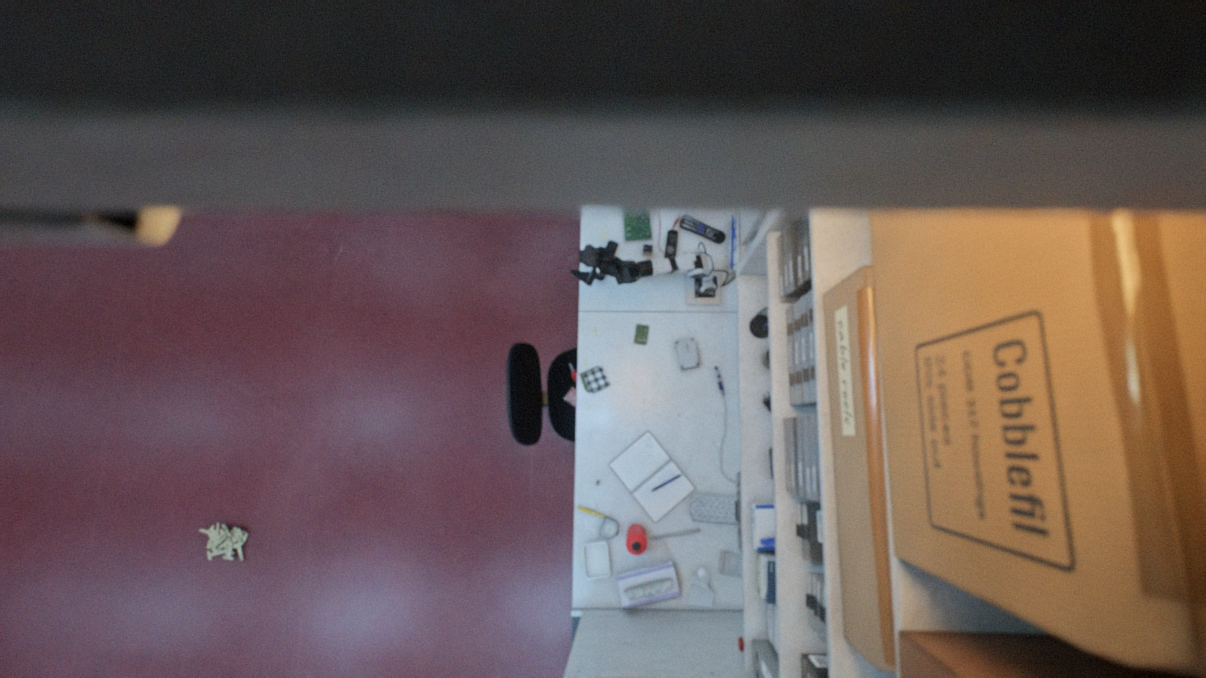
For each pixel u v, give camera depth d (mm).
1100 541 363
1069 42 127
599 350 2306
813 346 1092
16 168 154
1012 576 449
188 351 3241
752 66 127
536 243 3318
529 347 2359
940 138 134
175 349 3244
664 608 2150
